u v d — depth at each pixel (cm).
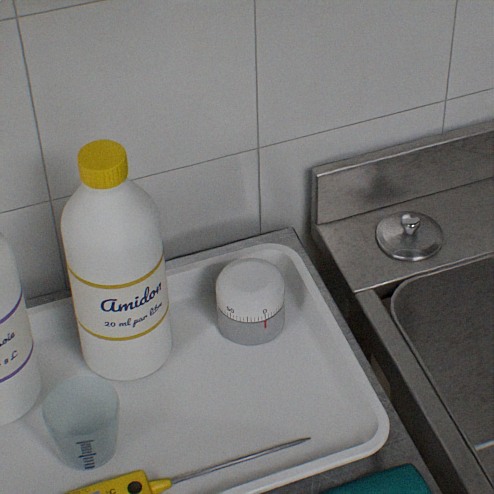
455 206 131.3
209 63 112.9
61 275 122.9
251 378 114.2
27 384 108.5
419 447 124.5
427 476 107.5
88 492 103.4
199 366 115.1
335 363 114.3
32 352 108.3
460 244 127.3
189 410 111.5
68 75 107.9
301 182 127.4
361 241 127.3
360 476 107.4
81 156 99.5
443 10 119.7
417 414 113.8
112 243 101.4
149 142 116.2
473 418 143.4
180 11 108.0
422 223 128.3
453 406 140.4
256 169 123.8
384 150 126.7
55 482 106.1
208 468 106.0
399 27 118.9
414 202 131.6
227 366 115.1
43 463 107.4
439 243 126.6
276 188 126.6
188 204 123.3
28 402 109.8
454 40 122.8
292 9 112.6
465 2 120.1
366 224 129.1
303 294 119.3
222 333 117.3
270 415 111.3
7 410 108.3
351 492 104.0
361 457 105.6
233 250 126.1
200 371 114.7
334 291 133.0
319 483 106.8
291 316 119.6
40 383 111.8
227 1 109.2
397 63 121.9
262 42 113.7
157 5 106.7
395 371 116.5
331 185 125.6
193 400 112.3
